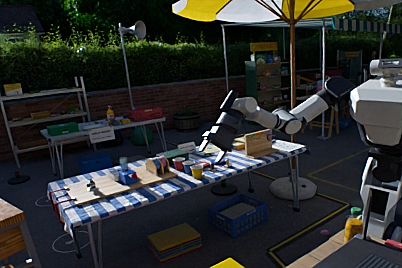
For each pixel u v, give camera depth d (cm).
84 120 529.3
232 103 110.9
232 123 107.6
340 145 446.9
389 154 117.5
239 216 229.5
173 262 207.1
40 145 463.1
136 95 588.0
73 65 537.7
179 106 648.5
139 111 388.1
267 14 344.7
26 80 527.2
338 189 301.0
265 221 252.4
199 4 285.6
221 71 734.3
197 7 290.4
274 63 611.4
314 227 235.7
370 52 1127.4
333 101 130.6
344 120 565.2
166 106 630.6
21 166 452.3
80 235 249.0
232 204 287.6
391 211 123.8
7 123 427.1
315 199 284.1
